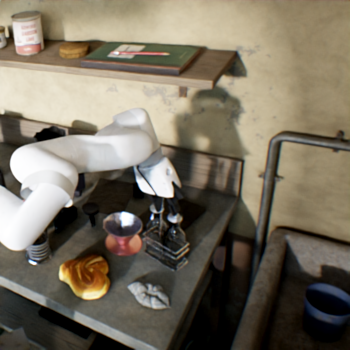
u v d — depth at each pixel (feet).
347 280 4.449
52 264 4.412
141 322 3.686
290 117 4.263
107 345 4.701
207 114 4.746
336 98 3.960
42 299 4.102
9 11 5.692
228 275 5.554
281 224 4.821
